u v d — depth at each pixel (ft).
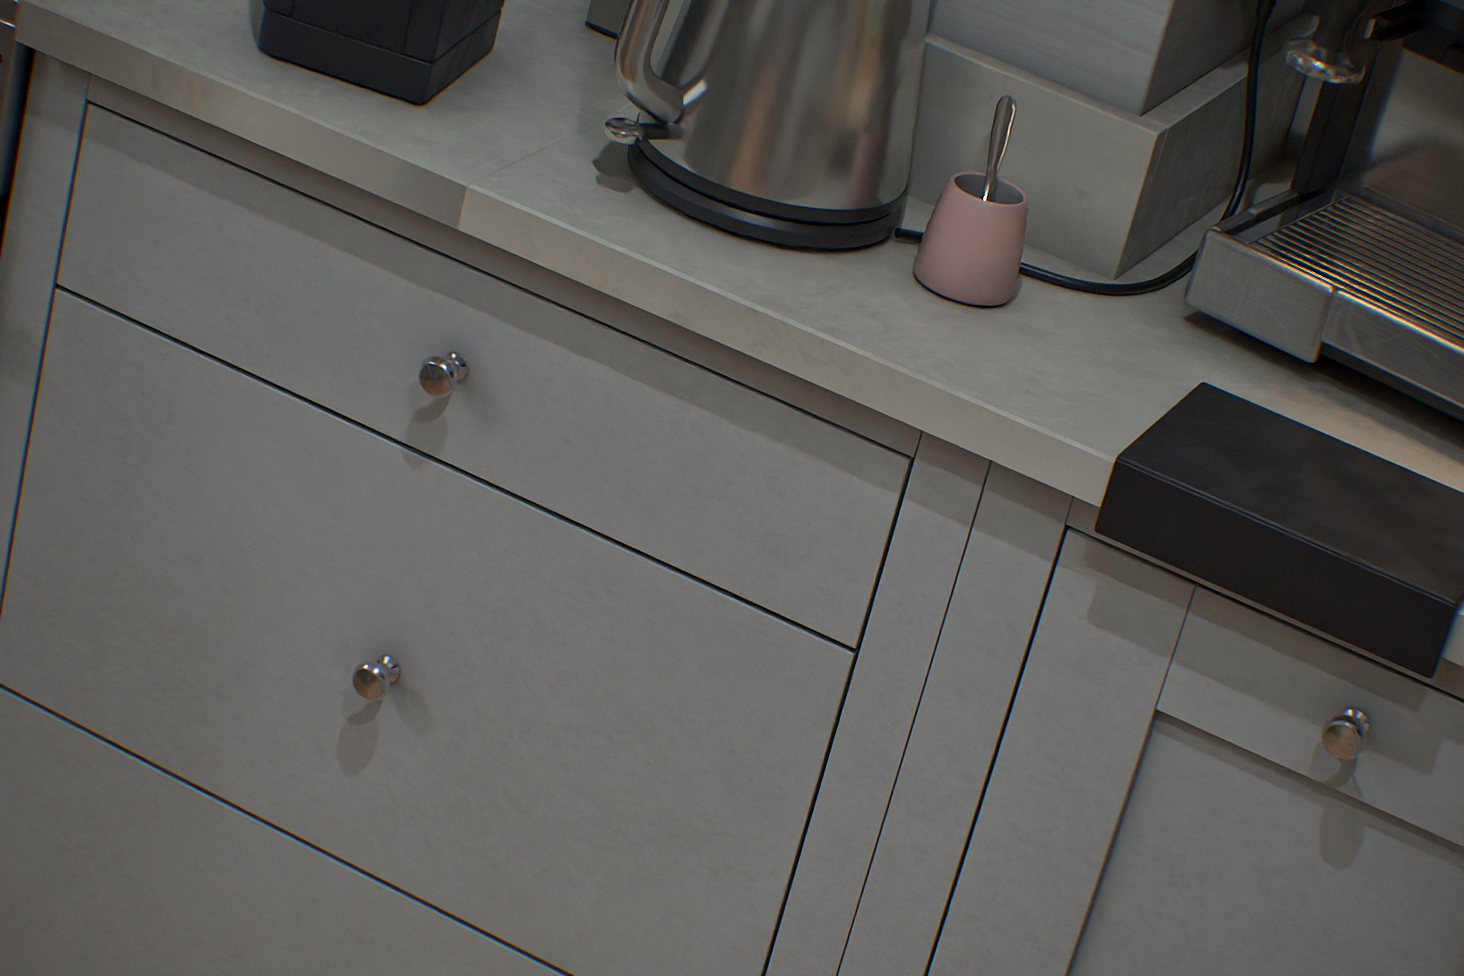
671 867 7.567
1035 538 6.973
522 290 7.313
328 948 8.035
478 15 7.664
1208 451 6.850
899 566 7.120
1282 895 6.998
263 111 7.351
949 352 7.019
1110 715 7.016
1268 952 7.048
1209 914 7.080
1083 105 7.475
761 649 7.314
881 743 7.257
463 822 7.766
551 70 7.864
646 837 7.572
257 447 7.709
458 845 7.791
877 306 7.134
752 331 7.012
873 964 7.422
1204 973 7.124
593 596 7.450
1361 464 6.974
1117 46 7.473
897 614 7.154
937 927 7.329
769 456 7.174
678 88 7.269
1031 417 6.840
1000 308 7.278
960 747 7.182
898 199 7.400
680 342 7.185
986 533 7.016
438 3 7.388
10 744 8.269
